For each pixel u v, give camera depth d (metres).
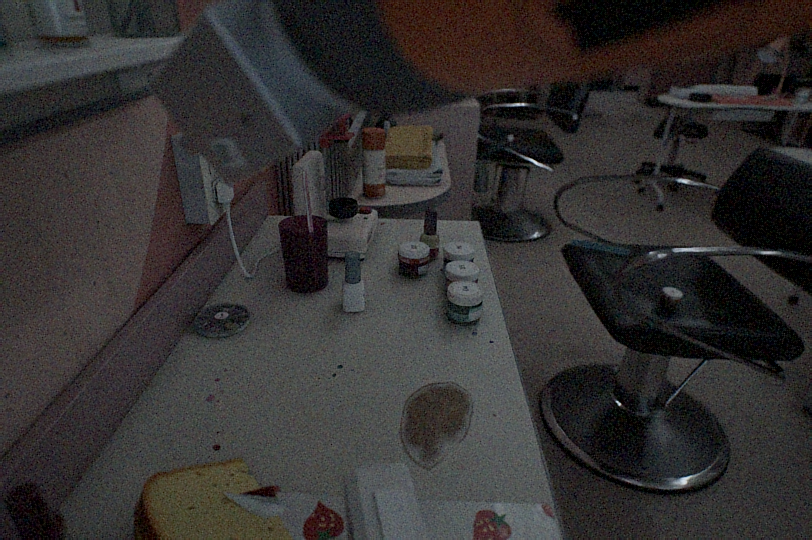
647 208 3.567
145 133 0.582
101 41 0.399
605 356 2.050
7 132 0.365
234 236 0.812
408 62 0.162
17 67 0.258
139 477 0.451
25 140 0.404
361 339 0.640
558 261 2.802
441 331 0.659
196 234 0.727
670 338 1.278
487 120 6.162
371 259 0.839
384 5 0.145
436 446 0.488
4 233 0.386
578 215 3.423
